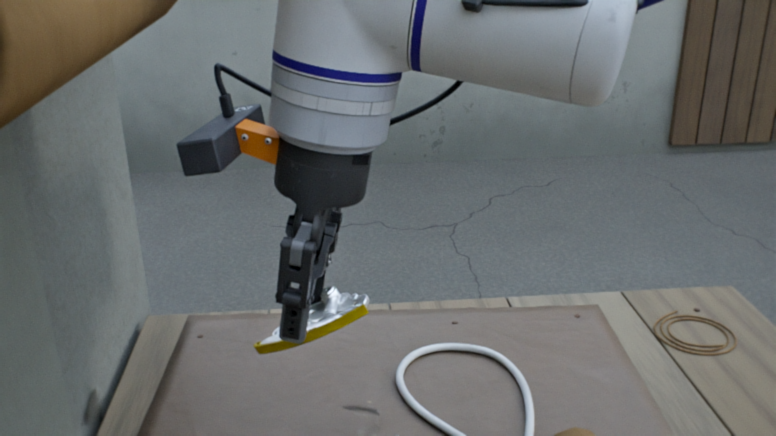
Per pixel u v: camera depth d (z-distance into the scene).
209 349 0.832
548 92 0.515
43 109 0.637
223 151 0.554
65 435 0.655
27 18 0.273
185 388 0.764
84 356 0.712
